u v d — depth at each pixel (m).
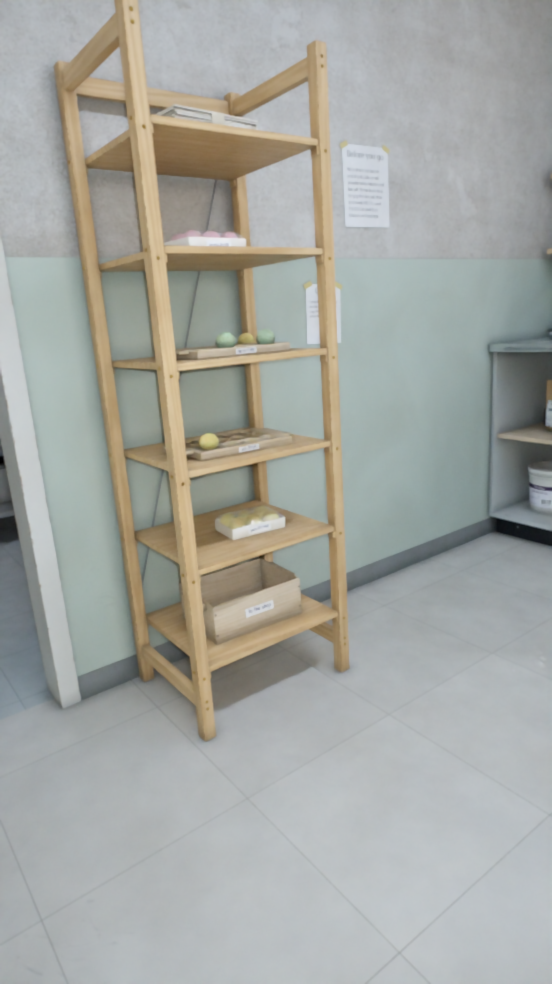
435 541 2.639
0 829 1.331
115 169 1.544
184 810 1.350
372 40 1.981
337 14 1.886
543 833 1.231
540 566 2.474
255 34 1.737
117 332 1.651
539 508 2.775
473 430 2.662
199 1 1.626
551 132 2.620
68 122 1.447
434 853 1.202
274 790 1.390
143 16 1.549
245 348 1.503
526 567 2.473
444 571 2.487
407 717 1.609
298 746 1.527
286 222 1.910
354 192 2.044
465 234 2.411
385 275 2.194
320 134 1.446
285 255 1.477
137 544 1.755
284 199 1.890
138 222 1.634
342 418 2.193
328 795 1.365
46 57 1.436
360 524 2.346
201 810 1.347
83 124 1.510
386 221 2.151
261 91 1.581
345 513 2.287
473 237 2.442
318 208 1.498
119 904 1.139
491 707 1.627
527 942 1.024
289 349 1.580
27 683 1.882
